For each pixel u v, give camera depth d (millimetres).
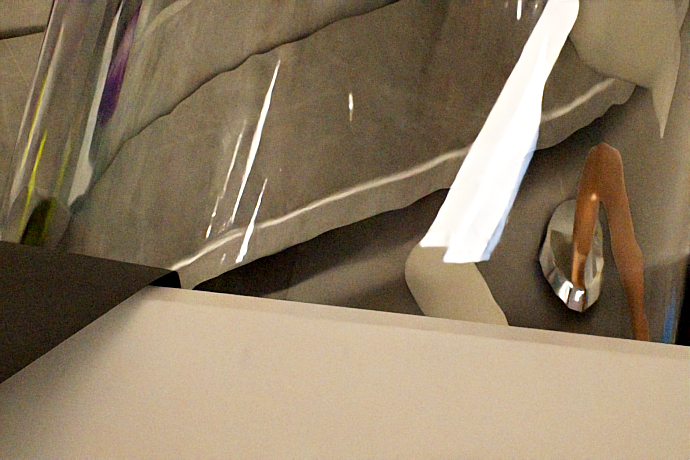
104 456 91
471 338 112
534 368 108
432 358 108
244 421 97
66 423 94
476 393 104
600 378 108
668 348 116
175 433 95
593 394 106
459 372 107
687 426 103
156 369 102
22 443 92
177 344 106
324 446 95
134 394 99
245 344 107
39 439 92
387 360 107
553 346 112
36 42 582
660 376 109
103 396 98
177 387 100
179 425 96
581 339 115
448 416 101
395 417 100
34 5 580
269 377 103
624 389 107
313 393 101
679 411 105
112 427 95
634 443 100
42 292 105
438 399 103
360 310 116
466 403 103
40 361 101
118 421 95
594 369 109
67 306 103
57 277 110
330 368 105
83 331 106
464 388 105
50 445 92
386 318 115
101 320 108
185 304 112
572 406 104
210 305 112
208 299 114
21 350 91
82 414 96
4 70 570
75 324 99
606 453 98
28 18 583
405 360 107
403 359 107
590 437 100
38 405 96
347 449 95
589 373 109
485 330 115
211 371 103
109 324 107
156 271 117
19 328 96
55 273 111
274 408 99
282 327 110
